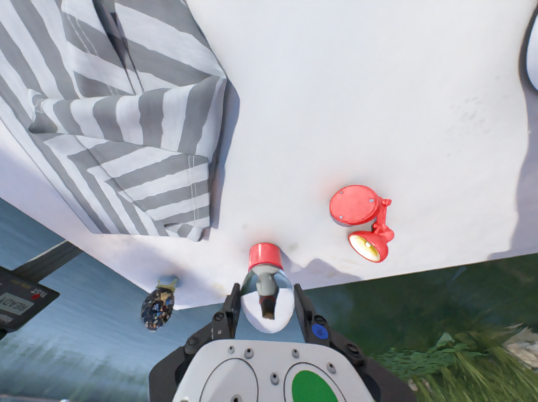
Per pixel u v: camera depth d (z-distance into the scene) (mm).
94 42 86
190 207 146
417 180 134
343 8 82
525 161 121
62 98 110
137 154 122
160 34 86
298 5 82
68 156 119
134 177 136
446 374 4330
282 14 84
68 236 226
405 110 106
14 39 93
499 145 115
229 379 63
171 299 226
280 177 140
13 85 108
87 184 151
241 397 56
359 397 57
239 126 117
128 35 89
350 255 196
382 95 102
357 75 97
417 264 199
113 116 97
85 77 95
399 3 80
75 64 91
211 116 101
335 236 178
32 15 87
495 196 139
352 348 85
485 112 104
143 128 106
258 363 69
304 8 83
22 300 452
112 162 128
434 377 4877
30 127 110
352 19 84
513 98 99
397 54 91
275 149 126
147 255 220
